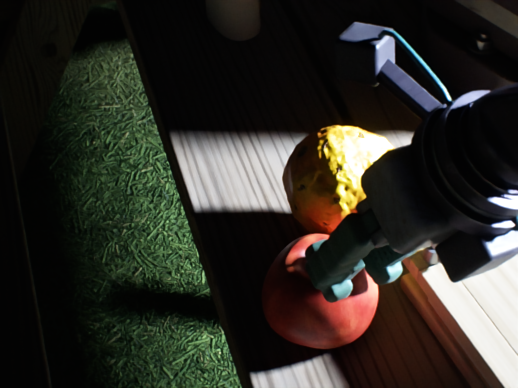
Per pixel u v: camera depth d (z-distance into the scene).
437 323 0.663
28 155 1.764
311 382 0.651
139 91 1.977
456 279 0.524
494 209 0.485
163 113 0.834
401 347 0.669
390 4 0.936
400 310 0.690
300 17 0.925
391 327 0.680
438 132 0.492
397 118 0.826
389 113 0.831
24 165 1.777
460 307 0.639
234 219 0.751
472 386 0.638
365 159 0.664
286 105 0.839
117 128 1.903
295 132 0.816
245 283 0.708
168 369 1.526
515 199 0.486
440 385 0.648
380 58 0.521
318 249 0.609
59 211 1.756
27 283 1.075
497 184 0.520
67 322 1.589
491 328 0.627
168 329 1.578
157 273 1.657
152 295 1.625
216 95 0.849
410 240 0.503
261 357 0.665
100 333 1.574
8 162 1.204
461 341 0.633
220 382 1.509
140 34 0.909
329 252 0.570
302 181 0.667
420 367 0.658
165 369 1.526
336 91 0.855
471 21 0.813
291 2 0.942
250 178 0.780
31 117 1.711
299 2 0.940
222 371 1.523
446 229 0.501
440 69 0.843
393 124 0.821
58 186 1.798
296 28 0.937
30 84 1.665
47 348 1.555
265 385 0.650
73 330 1.579
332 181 0.659
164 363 1.534
